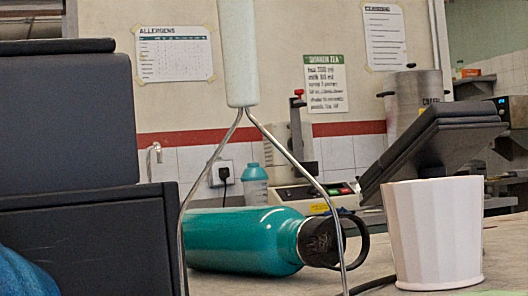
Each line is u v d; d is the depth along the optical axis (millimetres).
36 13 2413
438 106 675
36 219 444
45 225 446
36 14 2426
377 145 2988
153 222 481
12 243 436
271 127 2569
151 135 2537
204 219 769
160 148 2302
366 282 579
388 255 813
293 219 685
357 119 2946
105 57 499
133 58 2510
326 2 2892
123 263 470
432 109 675
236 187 2687
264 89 2752
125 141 503
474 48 6532
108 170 496
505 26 6120
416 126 700
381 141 2998
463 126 674
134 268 474
